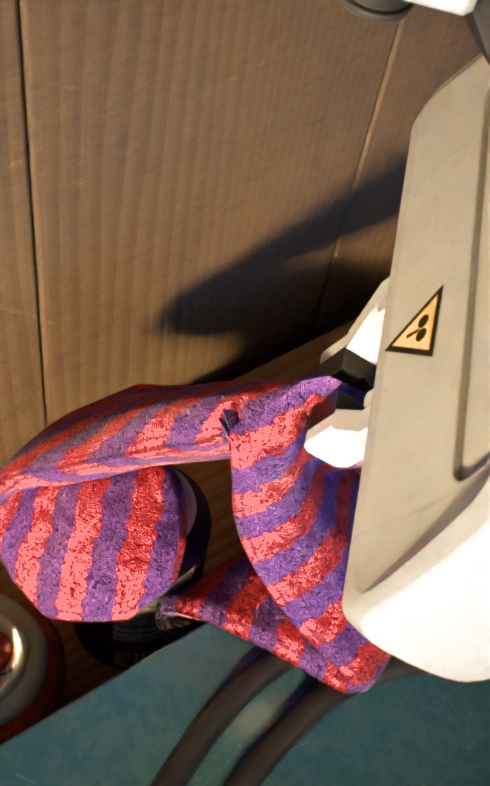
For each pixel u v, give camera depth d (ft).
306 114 1.645
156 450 1.222
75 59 1.285
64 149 1.393
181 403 1.214
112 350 1.844
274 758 1.272
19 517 1.418
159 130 1.474
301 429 1.132
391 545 0.816
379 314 1.112
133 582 1.343
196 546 1.427
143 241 1.652
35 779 1.266
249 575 1.416
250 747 1.308
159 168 1.537
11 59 1.228
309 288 2.094
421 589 0.748
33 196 1.434
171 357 1.984
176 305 1.853
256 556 1.206
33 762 1.277
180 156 1.544
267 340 2.161
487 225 0.951
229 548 1.831
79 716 1.312
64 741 1.294
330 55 1.567
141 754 1.292
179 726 1.315
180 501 1.413
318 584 1.240
